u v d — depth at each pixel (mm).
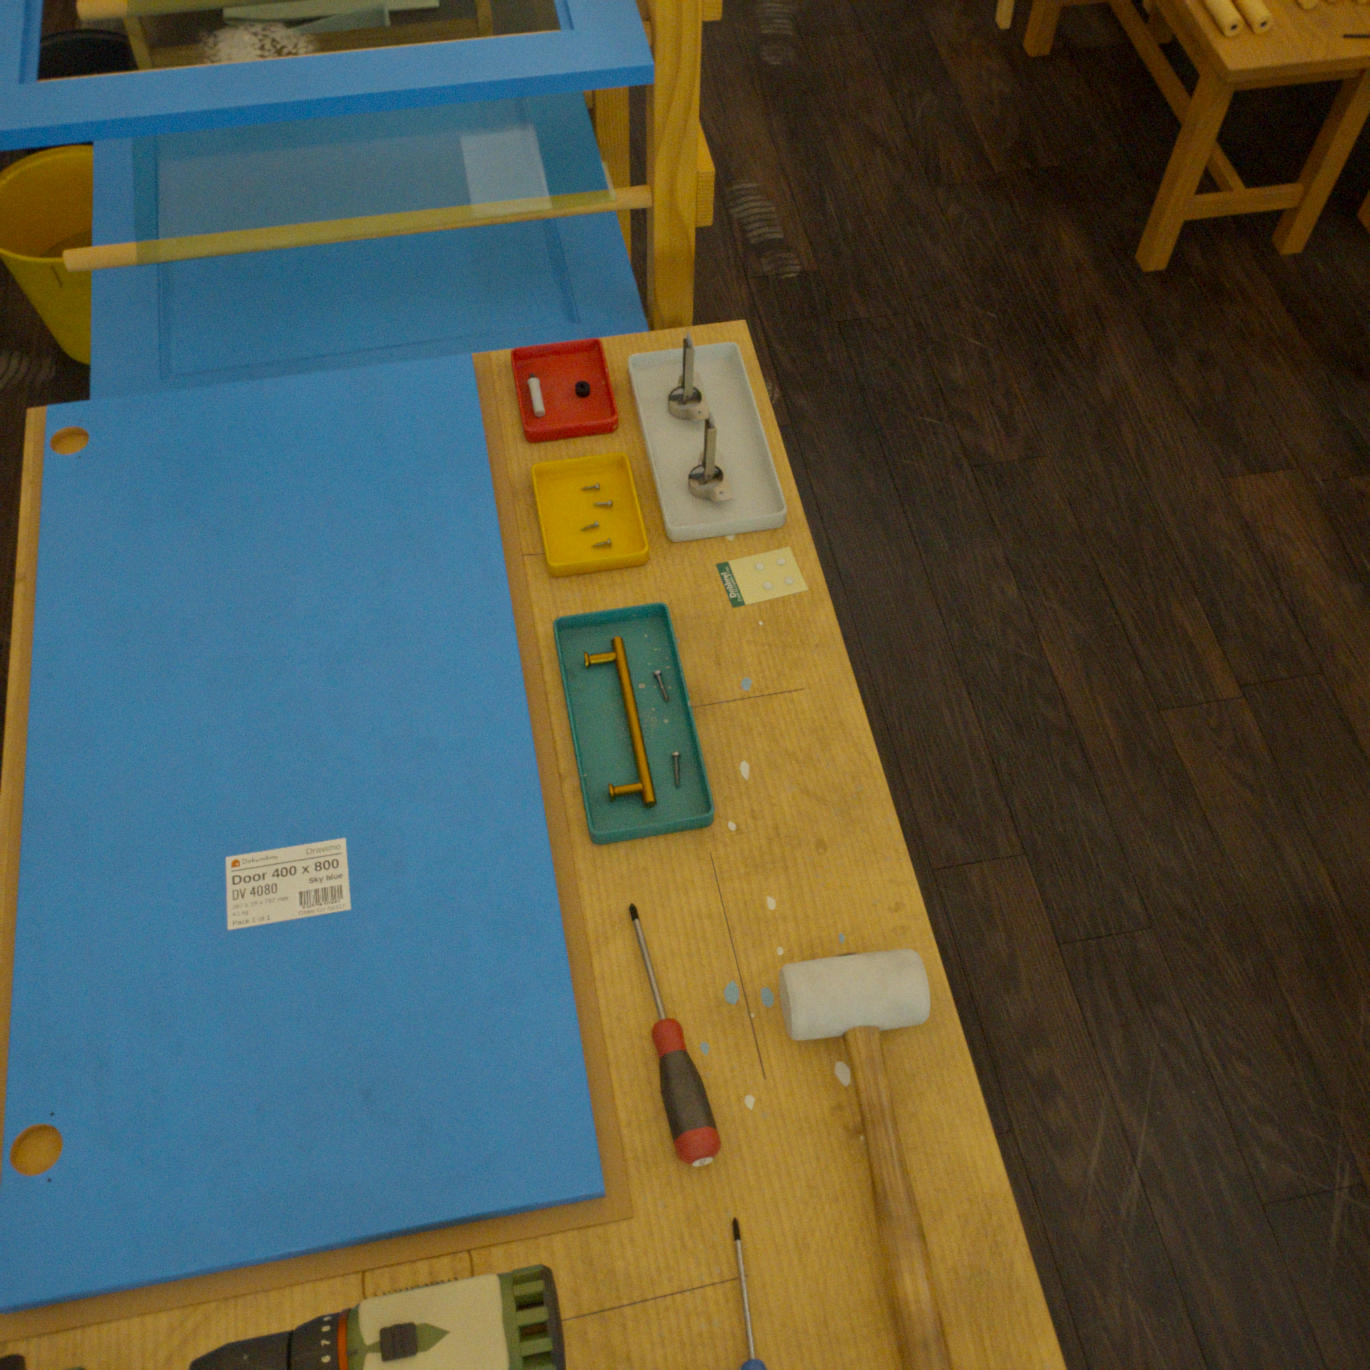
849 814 1143
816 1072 1030
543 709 1187
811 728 1185
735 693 1202
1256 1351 1654
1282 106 2906
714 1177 989
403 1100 992
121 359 1534
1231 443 2410
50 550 1242
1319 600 2236
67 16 2992
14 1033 1012
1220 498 2344
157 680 1173
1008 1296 952
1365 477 2375
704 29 3010
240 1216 949
